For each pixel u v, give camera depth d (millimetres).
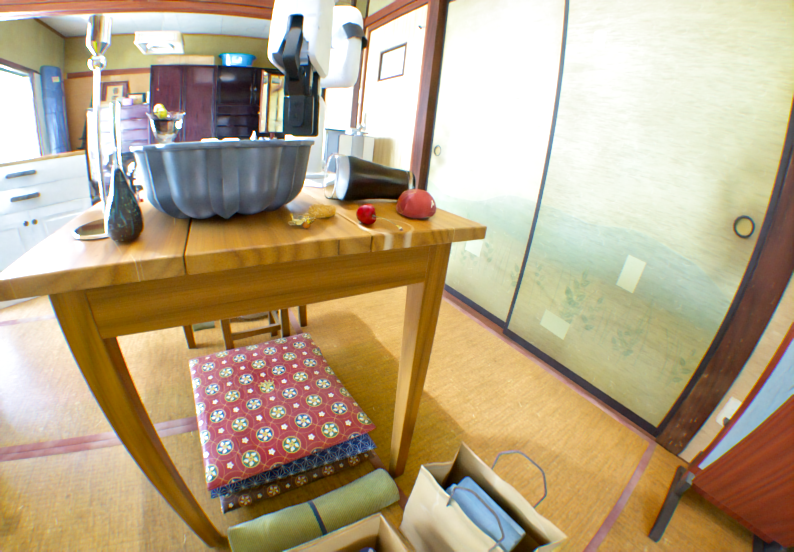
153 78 2754
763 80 418
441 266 477
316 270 359
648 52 681
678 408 729
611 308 963
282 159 341
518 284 1326
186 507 370
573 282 1092
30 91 1689
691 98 612
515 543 356
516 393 1047
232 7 1546
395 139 1992
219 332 1183
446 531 414
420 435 852
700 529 450
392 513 610
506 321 1407
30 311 950
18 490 341
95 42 185
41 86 1837
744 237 554
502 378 1125
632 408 889
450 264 1759
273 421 648
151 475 315
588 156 964
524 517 389
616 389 949
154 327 269
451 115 1575
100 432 600
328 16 254
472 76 1397
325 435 647
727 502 410
